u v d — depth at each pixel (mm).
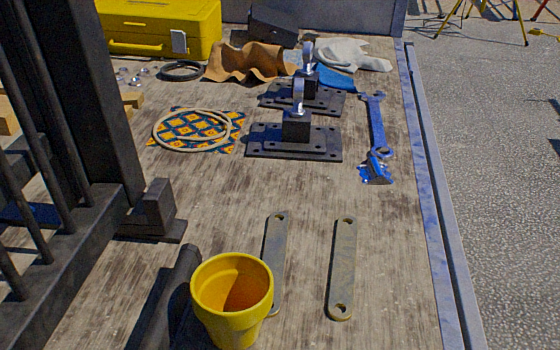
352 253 769
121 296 692
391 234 821
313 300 699
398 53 1505
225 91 1242
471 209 1864
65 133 620
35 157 571
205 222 828
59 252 613
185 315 666
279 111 1165
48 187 596
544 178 2055
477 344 663
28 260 741
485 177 2044
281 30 1455
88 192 675
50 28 604
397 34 1618
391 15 1599
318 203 882
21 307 542
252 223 831
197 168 958
